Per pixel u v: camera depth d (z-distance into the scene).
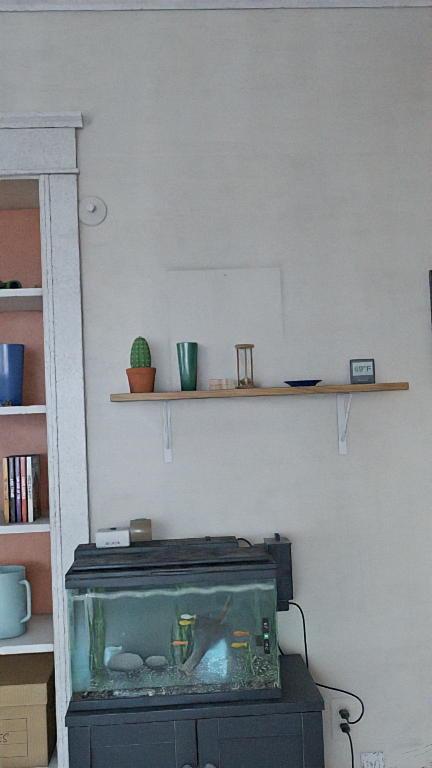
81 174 2.178
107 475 2.148
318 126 2.223
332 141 2.224
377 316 2.210
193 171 2.197
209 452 2.166
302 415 2.186
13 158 2.149
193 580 1.817
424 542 2.191
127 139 2.190
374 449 2.194
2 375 2.256
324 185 2.217
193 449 2.164
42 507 2.458
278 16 2.230
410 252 2.224
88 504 2.131
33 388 2.472
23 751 2.142
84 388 2.145
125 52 2.200
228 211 2.198
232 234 2.196
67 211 2.152
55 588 2.107
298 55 2.229
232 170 2.204
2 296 2.156
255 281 2.194
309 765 1.788
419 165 2.236
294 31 2.231
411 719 2.168
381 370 2.204
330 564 2.173
